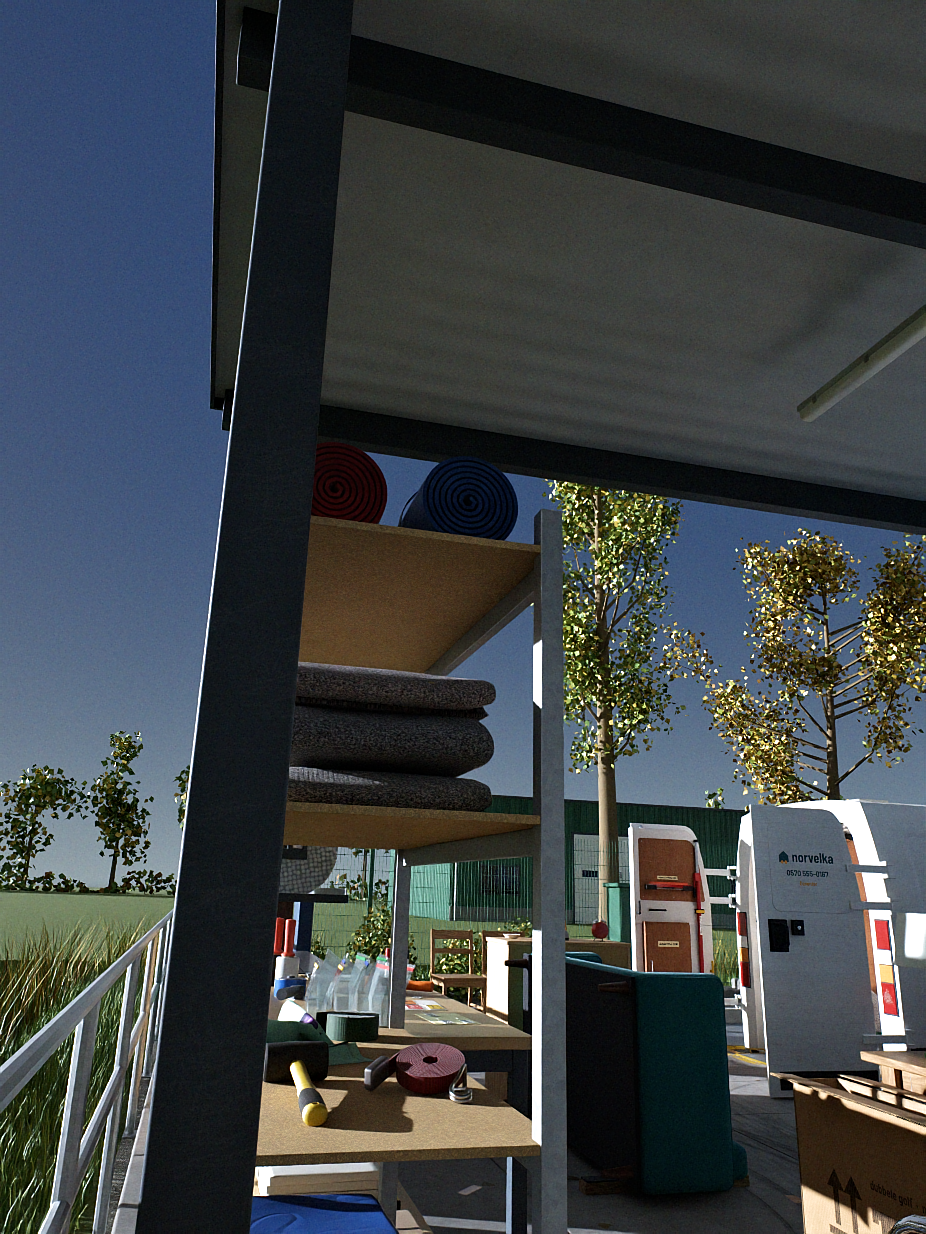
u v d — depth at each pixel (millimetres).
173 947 858
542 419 4652
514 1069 2193
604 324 3864
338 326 3939
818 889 6265
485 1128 1180
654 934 7845
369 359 4176
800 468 5086
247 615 967
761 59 2630
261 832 908
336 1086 1399
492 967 5519
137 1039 3906
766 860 6230
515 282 3618
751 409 4493
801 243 3354
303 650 1948
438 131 2691
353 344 4065
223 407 4435
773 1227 3526
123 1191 3298
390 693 1293
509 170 3060
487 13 2519
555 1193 1097
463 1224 3441
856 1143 2658
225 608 963
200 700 930
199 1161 814
